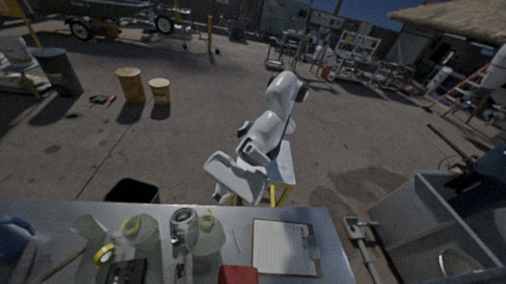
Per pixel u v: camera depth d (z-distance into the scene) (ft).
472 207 4.582
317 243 2.568
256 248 2.356
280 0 26.710
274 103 2.213
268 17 28.091
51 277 1.726
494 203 4.153
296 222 2.756
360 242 5.386
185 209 2.477
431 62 32.838
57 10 13.334
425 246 4.172
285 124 2.202
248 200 1.388
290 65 19.094
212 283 1.988
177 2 23.856
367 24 29.922
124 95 8.679
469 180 4.690
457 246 3.560
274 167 4.185
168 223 2.399
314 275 2.229
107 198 4.113
